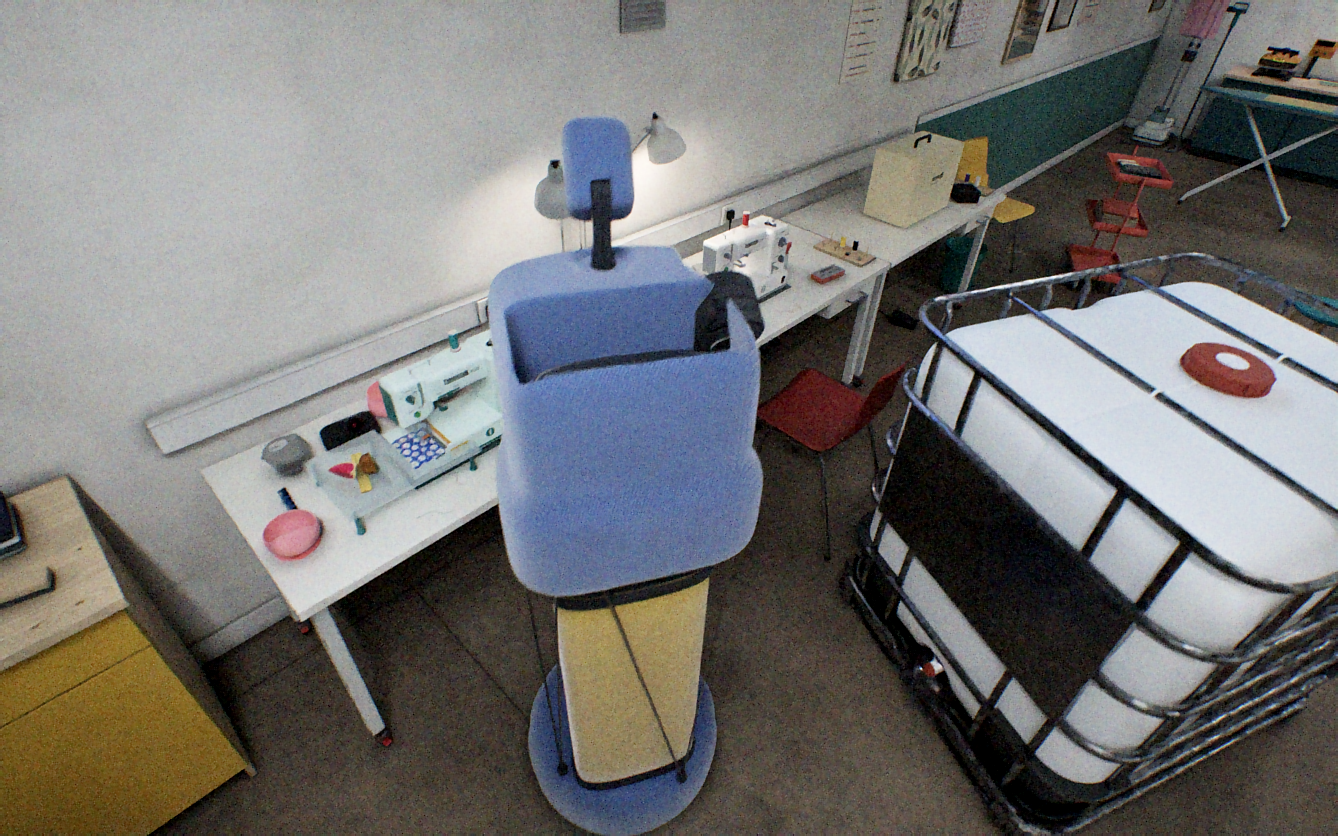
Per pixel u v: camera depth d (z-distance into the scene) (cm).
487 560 255.6
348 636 227.6
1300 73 678.9
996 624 172.9
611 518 105.3
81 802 153.5
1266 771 206.6
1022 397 152.0
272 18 154.3
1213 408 158.2
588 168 104.1
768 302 270.7
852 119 356.9
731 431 104.0
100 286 153.3
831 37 311.5
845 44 321.6
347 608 236.0
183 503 189.6
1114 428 150.4
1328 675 196.3
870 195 340.7
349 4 164.3
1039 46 501.2
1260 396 160.6
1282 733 216.4
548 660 224.6
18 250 140.4
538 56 207.9
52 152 137.4
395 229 199.5
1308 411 159.1
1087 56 593.1
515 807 188.7
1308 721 220.0
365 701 185.3
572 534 104.7
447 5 181.2
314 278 188.4
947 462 178.5
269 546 157.5
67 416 159.9
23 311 145.4
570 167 104.5
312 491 179.3
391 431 188.5
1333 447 149.8
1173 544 130.5
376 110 180.2
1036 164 622.8
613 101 236.9
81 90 136.4
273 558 161.7
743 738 207.3
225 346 179.1
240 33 151.2
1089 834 190.2
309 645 224.2
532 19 200.8
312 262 186.0
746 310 123.0
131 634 144.3
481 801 189.4
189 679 170.3
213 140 156.5
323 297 192.7
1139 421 152.8
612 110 238.4
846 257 303.4
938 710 206.8
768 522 277.8
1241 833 192.3
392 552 165.0
